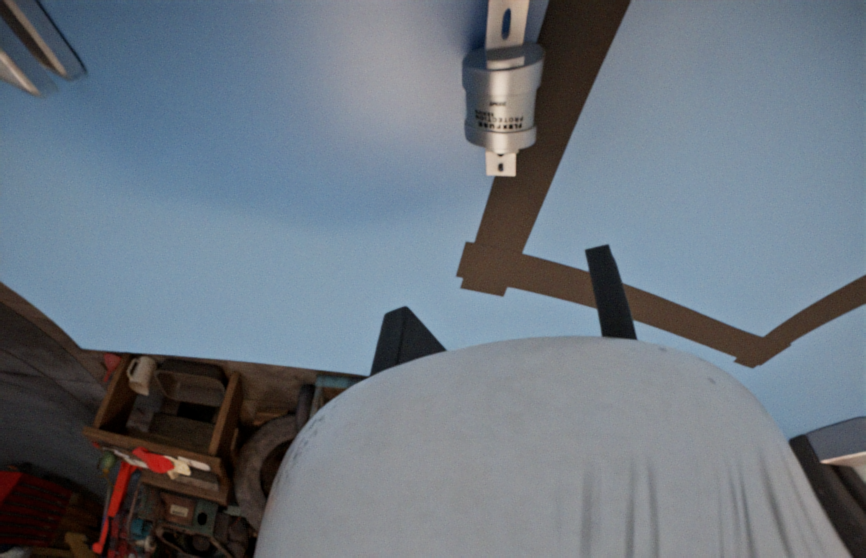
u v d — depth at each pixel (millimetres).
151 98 135
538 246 201
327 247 212
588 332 259
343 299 251
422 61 120
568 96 125
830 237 167
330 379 1745
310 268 227
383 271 228
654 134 133
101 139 150
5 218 190
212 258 215
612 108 127
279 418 2027
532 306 244
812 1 113
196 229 193
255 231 199
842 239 168
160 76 130
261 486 1973
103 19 123
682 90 122
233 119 139
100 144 151
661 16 110
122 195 170
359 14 111
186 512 1864
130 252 204
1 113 151
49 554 5573
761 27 115
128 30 123
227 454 1838
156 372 1630
